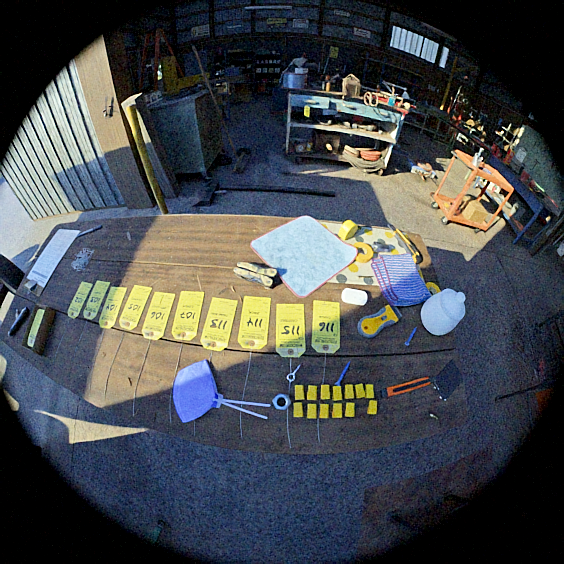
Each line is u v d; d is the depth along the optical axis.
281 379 0.395
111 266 0.535
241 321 0.462
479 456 0.704
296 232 0.618
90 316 0.437
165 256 0.560
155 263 0.550
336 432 0.334
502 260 1.799
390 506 0.644
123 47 0.746
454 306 0.372
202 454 0.867
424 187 2.508
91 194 1.836
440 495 0.611
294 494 0.754
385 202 2.164
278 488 0.777
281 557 0.476
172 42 4.003
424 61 4.002
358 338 0.446
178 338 0.431
